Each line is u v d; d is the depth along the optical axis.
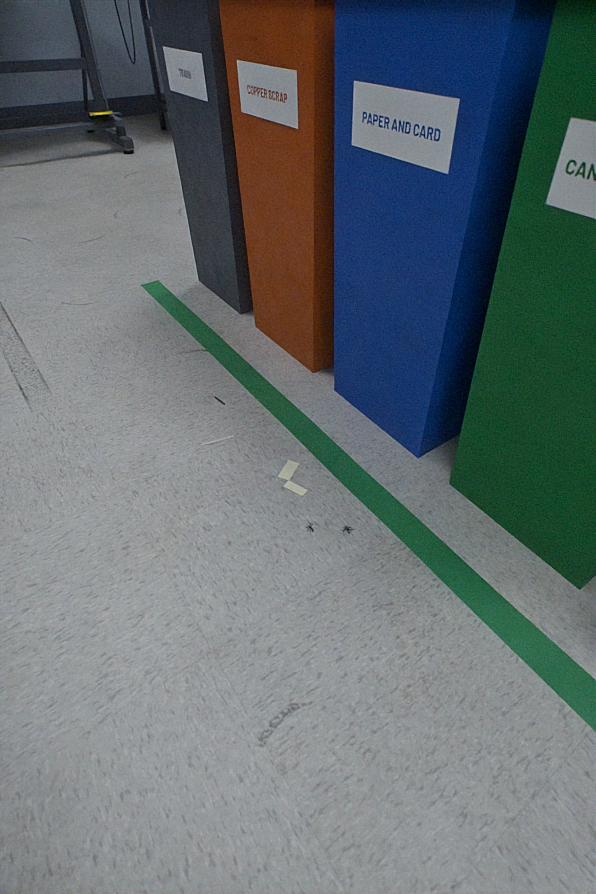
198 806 0.470
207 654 0.578
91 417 0.899
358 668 0.566
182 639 0.591
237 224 1.045
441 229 0.591
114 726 0.520
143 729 0.518
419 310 0.678
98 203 1.804
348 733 0.516
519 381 0.586
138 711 0.531
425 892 0.427
